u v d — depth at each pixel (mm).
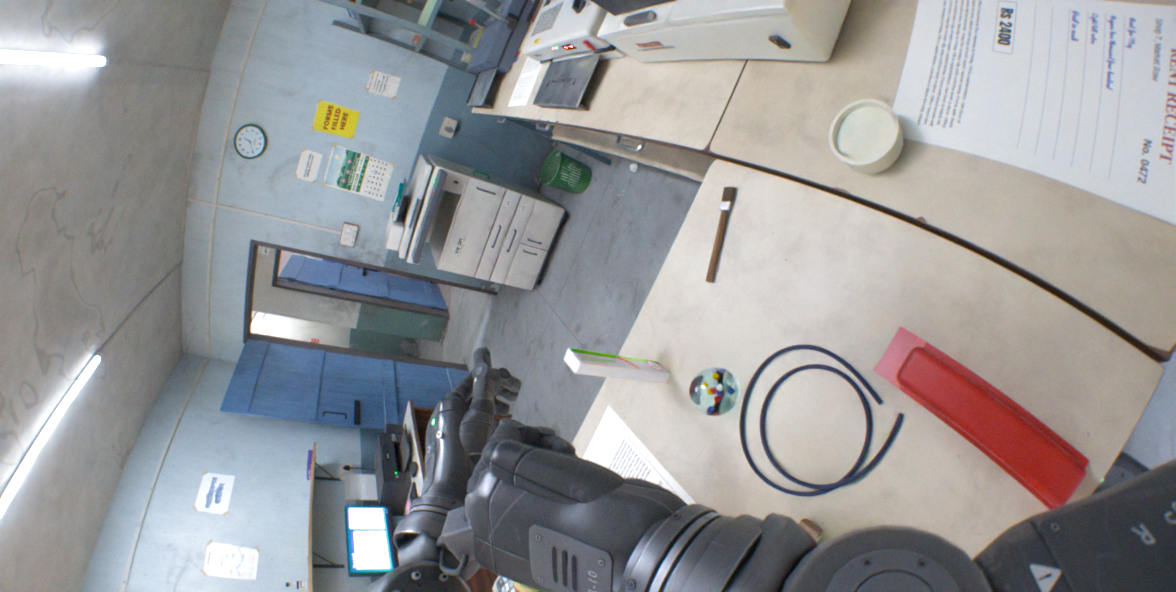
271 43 1797
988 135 225
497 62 1411
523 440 216
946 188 263
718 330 469
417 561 216
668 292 551
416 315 4396
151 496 1391
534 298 2831
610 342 2038
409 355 5722
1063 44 143
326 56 2010
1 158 381
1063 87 154
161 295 1865
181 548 1296
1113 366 129
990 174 227
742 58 474
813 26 332
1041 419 176
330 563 1748
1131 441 339
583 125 844
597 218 2332
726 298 467
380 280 4619
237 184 2114
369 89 2245
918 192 286
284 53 1871
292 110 2078
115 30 691
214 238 2183
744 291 446
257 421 2300
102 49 669
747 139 468
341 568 1757
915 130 287
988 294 228
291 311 3702
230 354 2592
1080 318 157
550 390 2443
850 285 339
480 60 1478
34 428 647
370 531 1874
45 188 618
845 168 353
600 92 808
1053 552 55
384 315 4220
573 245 2508
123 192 1179
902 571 78
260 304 3504
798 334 380
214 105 1797
